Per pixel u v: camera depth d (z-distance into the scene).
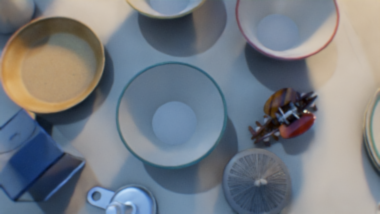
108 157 0.456
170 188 0.444
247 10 0.466
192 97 0.453
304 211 0.433
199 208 0.436
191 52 0.494
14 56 0.485
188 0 0.509
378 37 0.494
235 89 0.478
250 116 0.467
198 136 0.440
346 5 0.509
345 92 0.473
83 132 0.466
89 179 0.449
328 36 0.434
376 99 0.448
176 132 0.456
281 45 0.487
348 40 0.494
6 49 0.476
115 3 0.519
